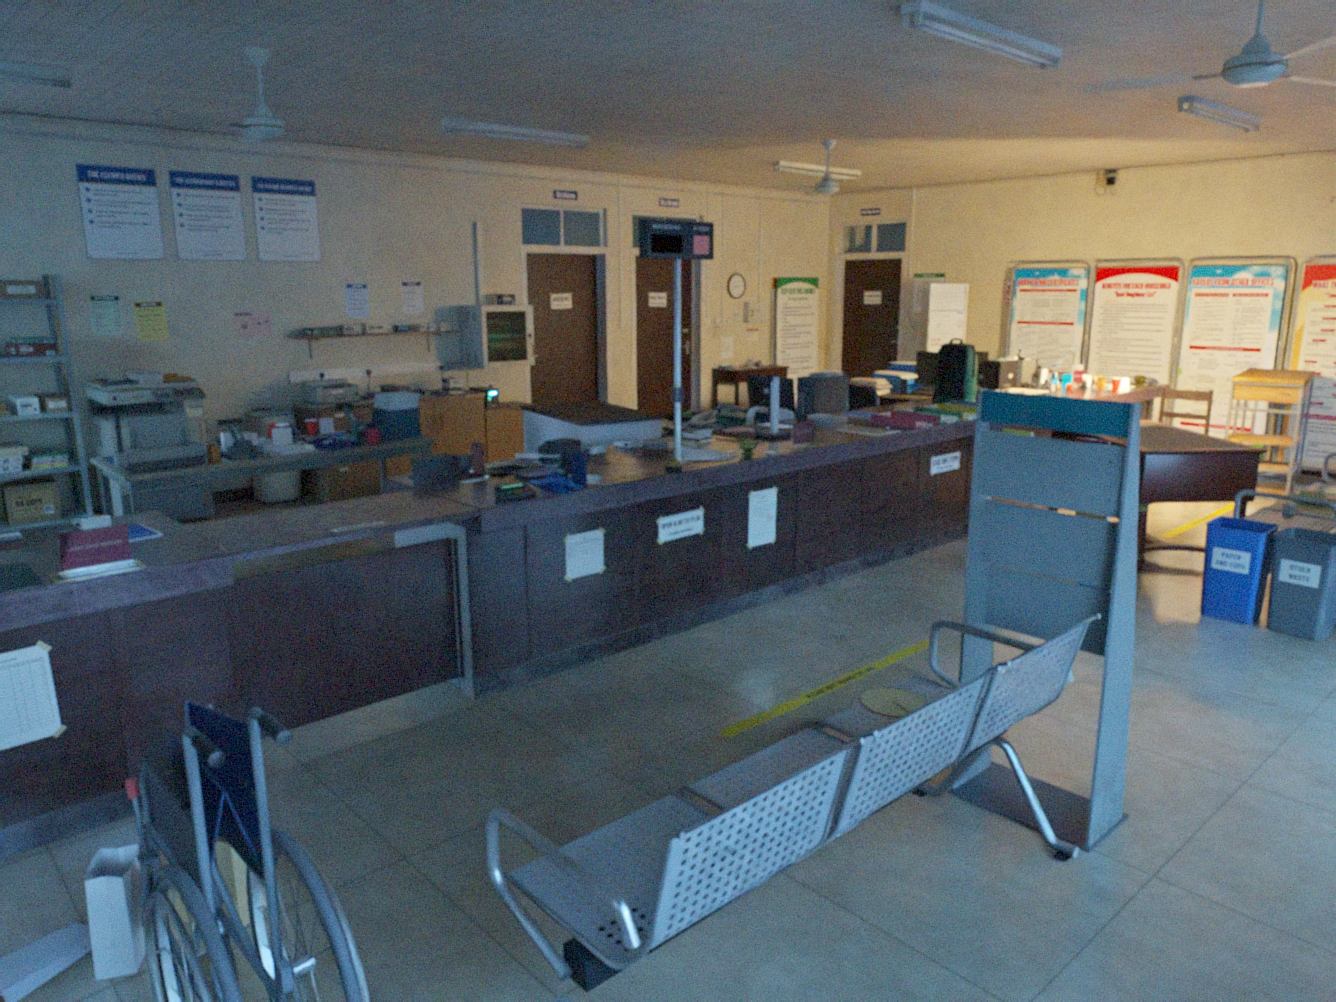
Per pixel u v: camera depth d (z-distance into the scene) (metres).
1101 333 9.778
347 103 6.072
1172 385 9.497
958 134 7.370
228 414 7.637
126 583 2.938
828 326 12.522
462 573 3.958
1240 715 3.887
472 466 4.634
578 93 5.766
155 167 7.011
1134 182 9.475
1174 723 3.818
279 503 7.690
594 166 9.328
